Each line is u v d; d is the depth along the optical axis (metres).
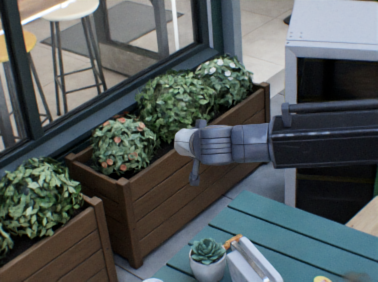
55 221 2.234
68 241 2.251
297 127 1.126
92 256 2.373
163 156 2.542
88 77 4.050
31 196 2.154
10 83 2.905
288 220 1.669
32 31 4.768
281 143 1.125
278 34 4.380
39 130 2.510
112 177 2.529
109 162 2.418
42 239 2.175
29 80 2.398
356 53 2.172
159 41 3.208
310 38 2.253
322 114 1.147
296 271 1.512
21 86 2.388
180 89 2.575
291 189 2.528
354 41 2.213
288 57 2.239
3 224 2.164
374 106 1.080
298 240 1.602
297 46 2.210
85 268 2.362
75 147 2.655
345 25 2.331
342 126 1.100
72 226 2.245
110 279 2.483
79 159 2.596
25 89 2.397
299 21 2.383
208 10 3.072
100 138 2.607
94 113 2.711
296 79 2.277
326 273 1.496
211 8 3.060
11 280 2.091
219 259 1.494
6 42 2.311
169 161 2.556
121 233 2.550
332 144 1.104
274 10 4.742
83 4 3.264
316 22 2.367
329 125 1.111
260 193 2.956
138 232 2.540
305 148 1.120
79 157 2.592
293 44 2.220
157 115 2.614
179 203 2.692
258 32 4.428
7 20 2.253
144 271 2.589
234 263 1.413
